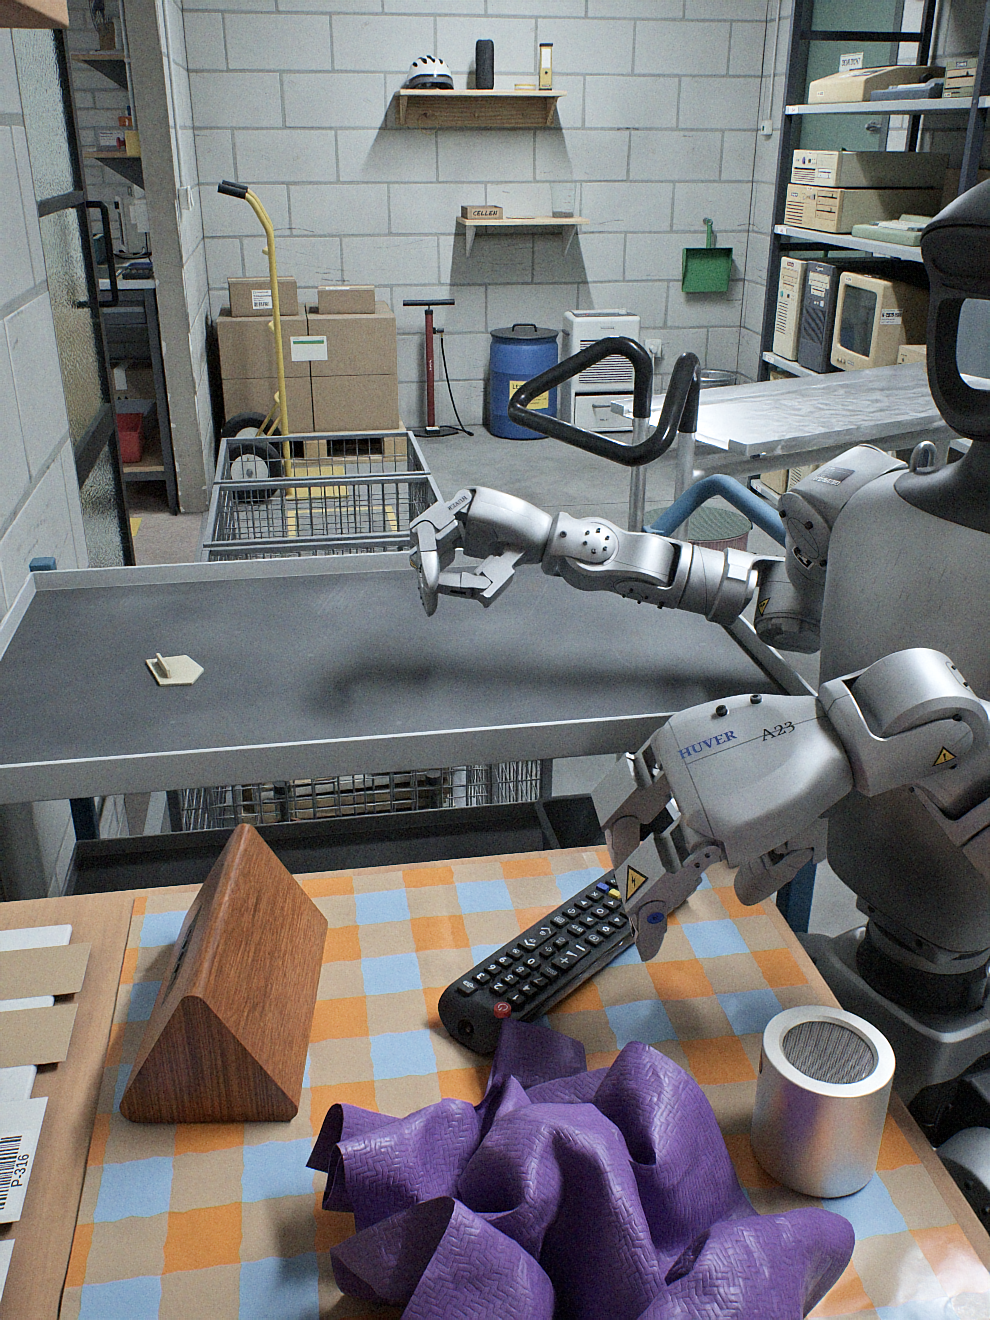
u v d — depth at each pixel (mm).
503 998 636
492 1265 432
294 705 1028
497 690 1057
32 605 1244
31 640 1158
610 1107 530
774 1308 420
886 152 3699
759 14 5249
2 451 1403
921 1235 523
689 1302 405
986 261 635
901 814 759
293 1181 549
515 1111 484
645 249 5587
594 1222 451
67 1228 527
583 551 1009
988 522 685
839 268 3737
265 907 650
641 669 1099
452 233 5408
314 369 4964
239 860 651
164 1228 526
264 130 5100
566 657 1123
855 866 818
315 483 2769
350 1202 503
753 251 5594
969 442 3031
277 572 1325
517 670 1096
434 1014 654
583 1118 479
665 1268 495
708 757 573
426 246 5411
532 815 1518
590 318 5409
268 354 4907
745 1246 431
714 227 5600
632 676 1085
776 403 2011
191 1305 491
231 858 652
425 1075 611
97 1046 632
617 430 5643
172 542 4140
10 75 1584
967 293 665
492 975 653
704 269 5632
